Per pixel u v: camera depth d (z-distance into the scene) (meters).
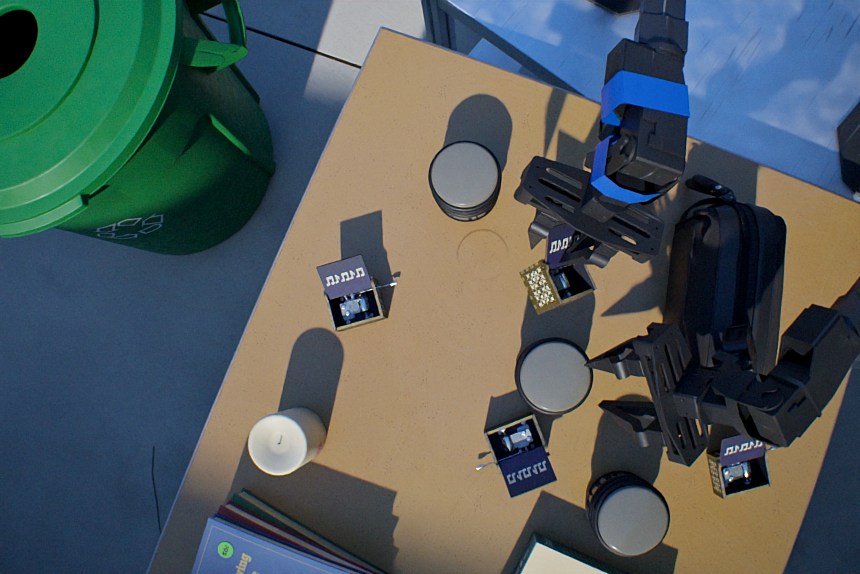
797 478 0.784
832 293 0.837
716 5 1.056
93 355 1.605
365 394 0.841
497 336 0.850
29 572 1.476
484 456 0.815
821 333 0.546
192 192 1.305
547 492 0.800
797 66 1.024
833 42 1.031
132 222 1.236
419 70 0.941
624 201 0.609
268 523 0.773
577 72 1.040
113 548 1.487
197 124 1.202
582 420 0.819
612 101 0.569
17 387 1.594
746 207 0.778
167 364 1.592
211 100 1.210
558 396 0.736
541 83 0.927
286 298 0.875
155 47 1.000
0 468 1.544
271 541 0.736
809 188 0.872
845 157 0.976
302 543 0.758
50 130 0.954
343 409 0.838
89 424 1.564
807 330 0.558
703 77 1.027
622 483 0.719
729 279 0.724
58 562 1.481
